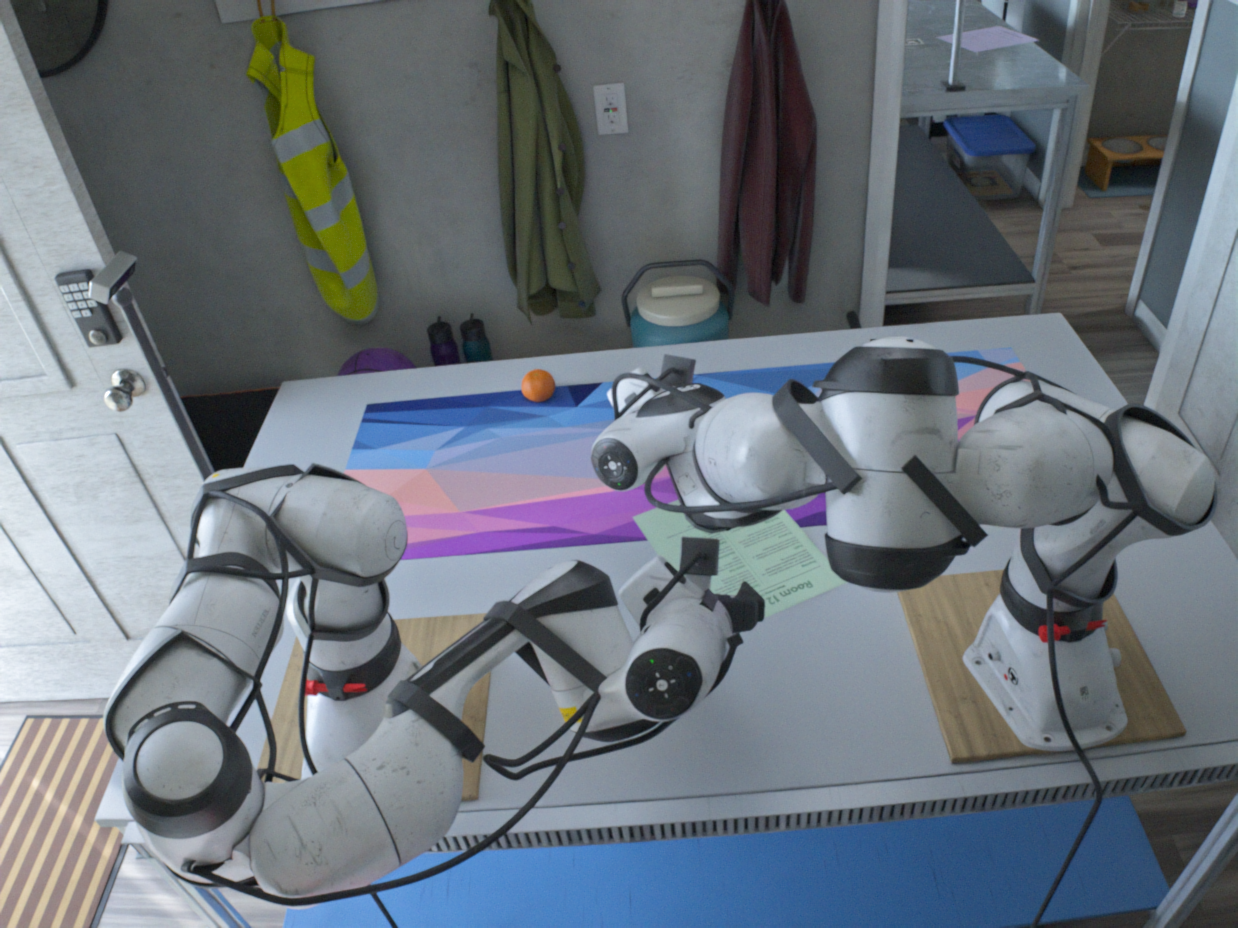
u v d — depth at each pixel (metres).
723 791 1.087
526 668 1.257
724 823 1.078
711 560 1.029
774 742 1.132
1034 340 1.754
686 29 1.938
